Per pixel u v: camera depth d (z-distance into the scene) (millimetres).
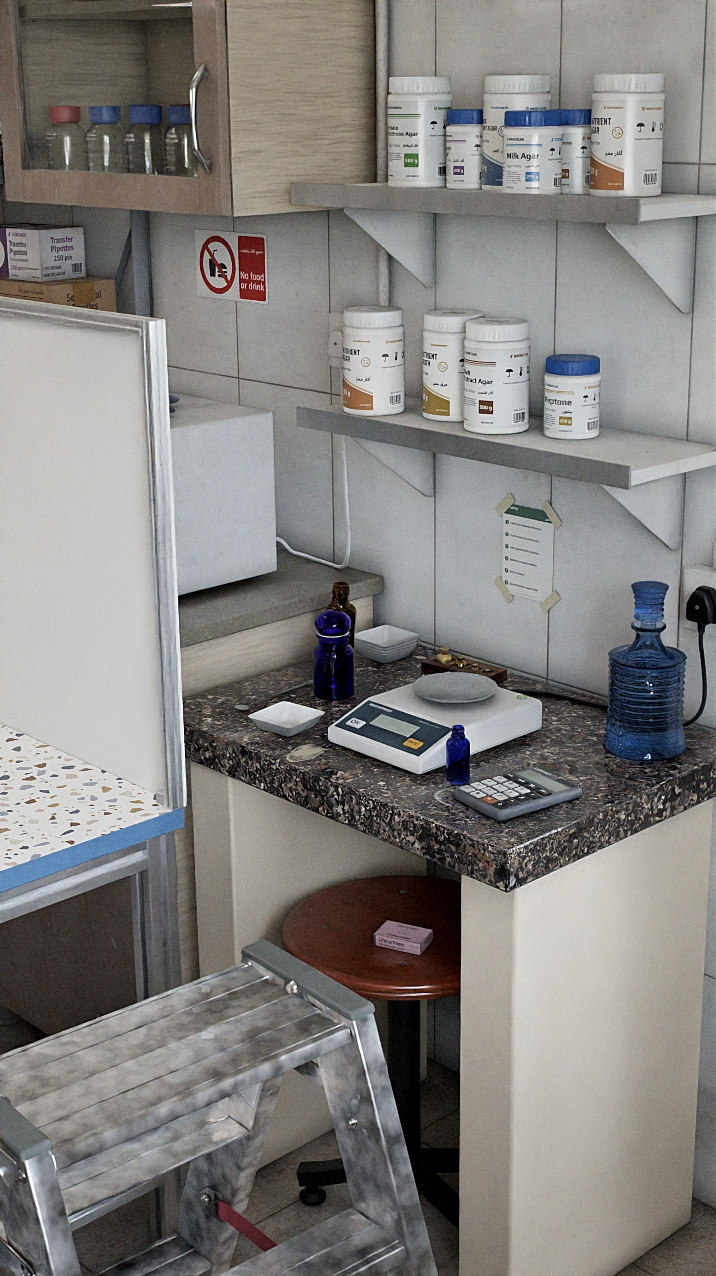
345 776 2413
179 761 2397
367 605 3023
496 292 2696
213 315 3209
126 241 3324
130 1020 1881
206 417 2876
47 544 2534
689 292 2431
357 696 2728
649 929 2488
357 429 2660
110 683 2490
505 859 2181
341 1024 1868
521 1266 2446
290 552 3078
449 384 2630
